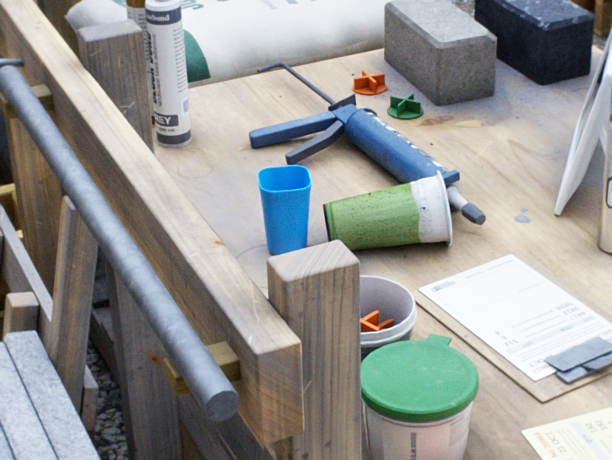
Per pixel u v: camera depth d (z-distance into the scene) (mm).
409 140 1962
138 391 1671
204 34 2281
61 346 1595
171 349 1021
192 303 1131
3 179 3458
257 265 1682
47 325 1768
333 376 1084
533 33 2090
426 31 2051
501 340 1521
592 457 1351
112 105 1372
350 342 1075
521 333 1532
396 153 1825
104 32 1447
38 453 1459
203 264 1108
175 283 1167
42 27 1558
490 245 1708
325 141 1914
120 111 1485
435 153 1925
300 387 1033
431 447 1306
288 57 2316
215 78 2266
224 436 1782
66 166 1265
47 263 2141
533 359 1489
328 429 1109
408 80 2135
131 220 1263
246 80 2156
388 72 2167
